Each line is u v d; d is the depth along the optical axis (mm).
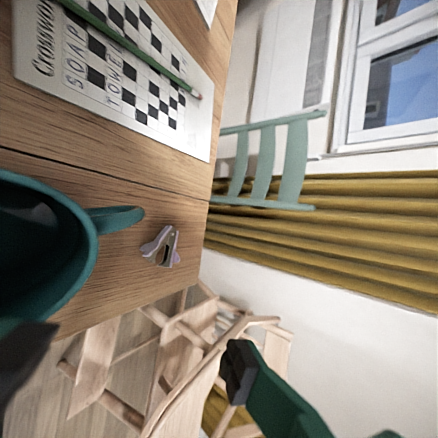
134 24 155
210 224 977
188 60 215
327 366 688
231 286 1026
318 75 769
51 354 632
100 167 146
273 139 588
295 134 553
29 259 112
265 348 569
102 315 160
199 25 229
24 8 101
